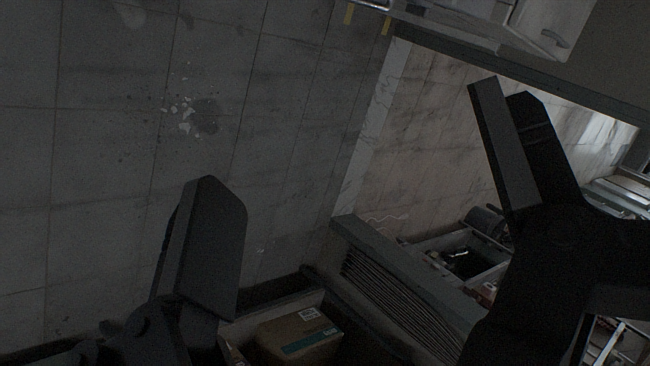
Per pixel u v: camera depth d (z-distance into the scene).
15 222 1.256
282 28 1.570
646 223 0.070
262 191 1.898
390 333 2.153
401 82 2.212
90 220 1.417
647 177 7.824
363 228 2.349
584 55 1.484
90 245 1.459
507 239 4.204
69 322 1.543
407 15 1.787
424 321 1.948
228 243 0.126
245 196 1.843
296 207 2.113
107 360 0.103
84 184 1.346
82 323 1.584
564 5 1.010
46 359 1.438
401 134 2.444
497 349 0.061
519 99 0.095
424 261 2.699
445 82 2.498
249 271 2.102
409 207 2.948
